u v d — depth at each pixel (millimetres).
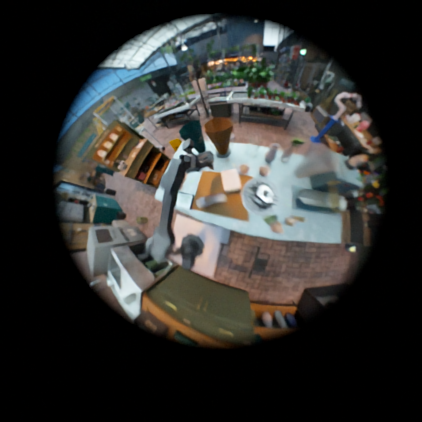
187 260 433
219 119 532
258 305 550
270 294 667
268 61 4446
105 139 702
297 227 420
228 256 1099
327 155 343
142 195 1911
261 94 1518
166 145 2525
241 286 836
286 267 825
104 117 3007
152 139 3069
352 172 233
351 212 597
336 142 1172
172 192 221
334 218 347
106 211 1336
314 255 754
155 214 1611
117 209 1686
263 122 2120
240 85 2371
